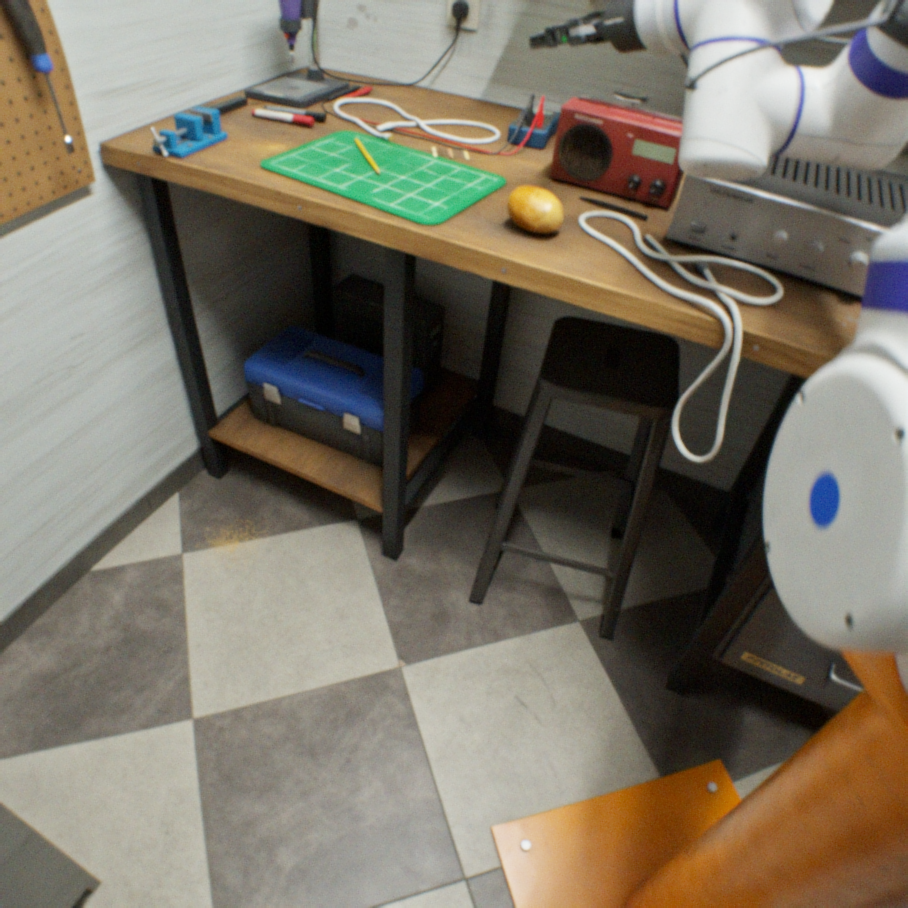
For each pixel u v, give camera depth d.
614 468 1.914
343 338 1.849
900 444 0.287
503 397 1.953
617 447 1.871
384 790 1.254
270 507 1.740
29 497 1.330
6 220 1.045
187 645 1.444
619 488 1.875
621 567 1.371
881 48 0.622
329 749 1.303
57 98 1.040
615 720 1.383
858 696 0.598
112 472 1.525
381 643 1.477
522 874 1.148
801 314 0.867
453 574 1.623
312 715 1.350
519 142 1.243
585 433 1.893
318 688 1.394
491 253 0.931
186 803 1.207
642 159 1.043
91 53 1.082
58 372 1.287
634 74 1.284
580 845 1.189
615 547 1.719
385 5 1.419
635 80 1.290
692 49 0.728
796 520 0.374
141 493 1.642
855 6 1.066
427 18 1.398
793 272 0.922
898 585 0.283
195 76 1.304
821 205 0.872
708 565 1.697
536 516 1.778
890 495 0.292
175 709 1.338
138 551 1.612
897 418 0.292
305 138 1.208
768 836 0.688
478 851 1.185
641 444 1.501
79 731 1.285
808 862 0.638
